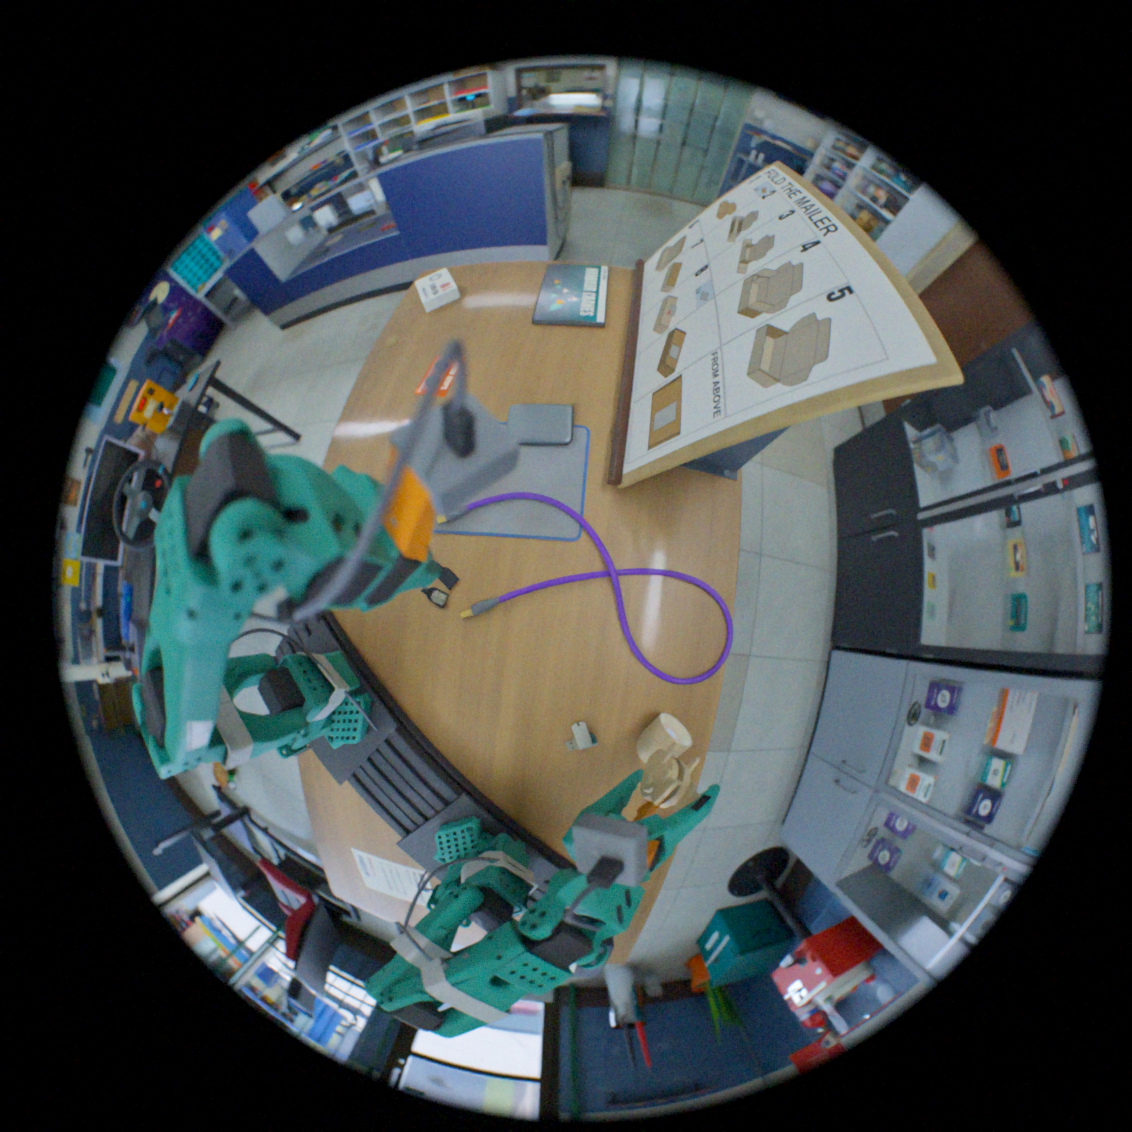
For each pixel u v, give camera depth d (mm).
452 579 336
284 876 723
